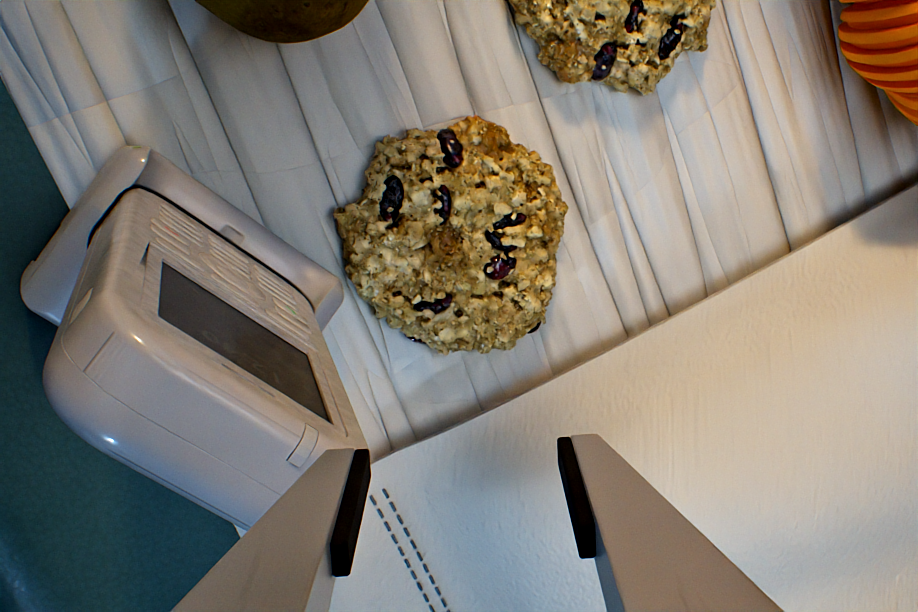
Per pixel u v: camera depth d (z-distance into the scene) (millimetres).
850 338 368
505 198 348
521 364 375
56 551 325
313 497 140
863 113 418
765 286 390
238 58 320
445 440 350
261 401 194
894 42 357
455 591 363
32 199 306
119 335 183
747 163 400
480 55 351
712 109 390
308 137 332
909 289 378
